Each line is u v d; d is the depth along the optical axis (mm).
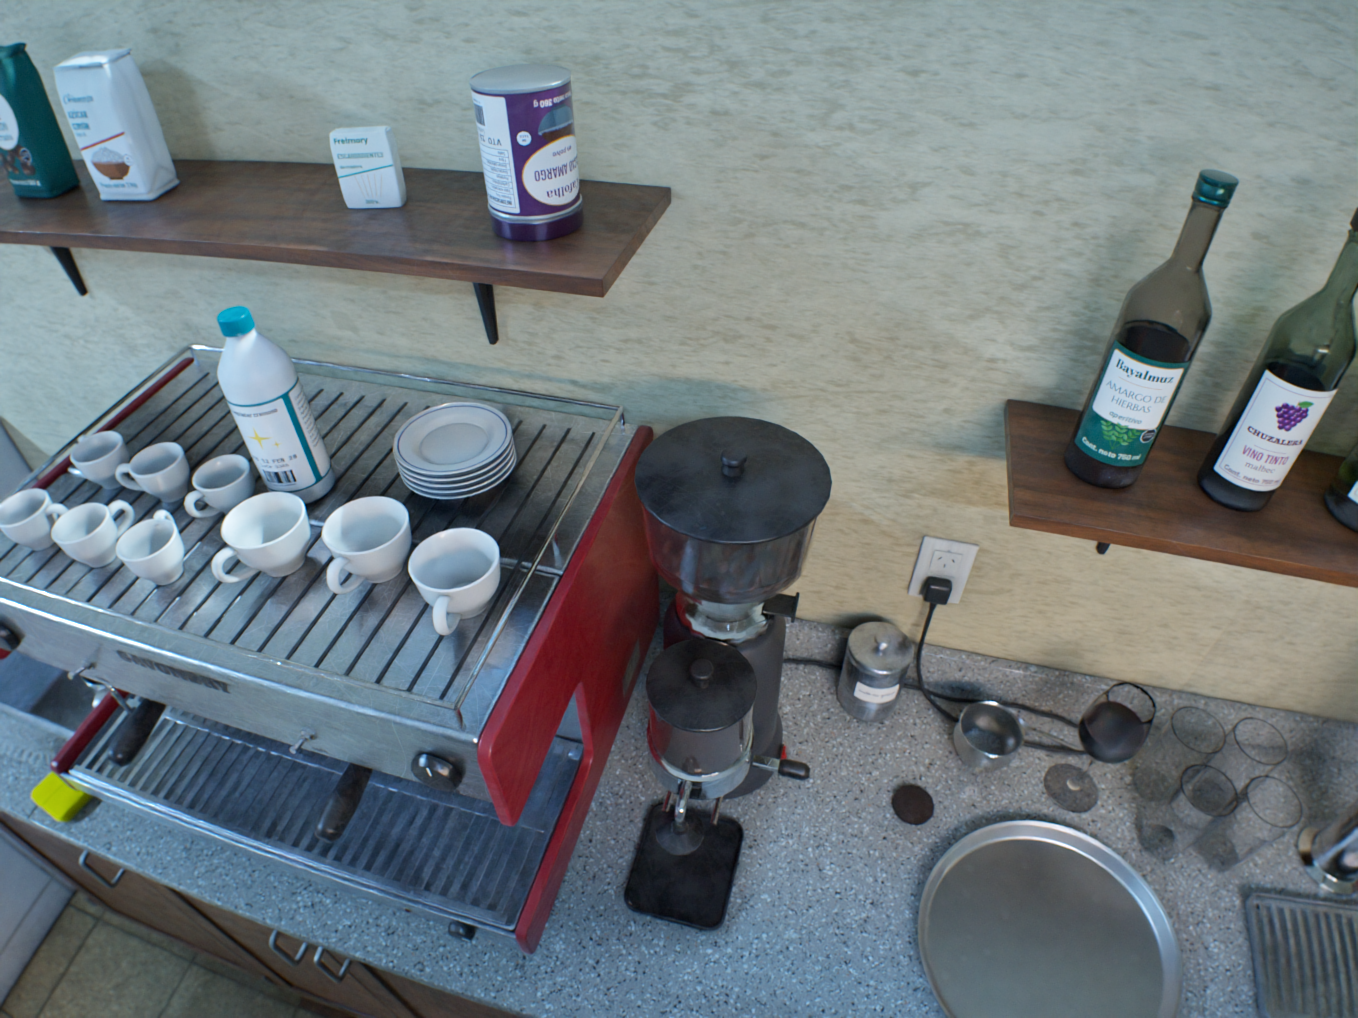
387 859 949
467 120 828
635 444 942
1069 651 1132
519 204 702
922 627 1179
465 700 687
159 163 834
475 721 672
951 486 990
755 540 717
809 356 918
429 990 1121
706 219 838
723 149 782
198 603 768
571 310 960
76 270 1128
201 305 1115
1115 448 734
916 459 976
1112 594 1038
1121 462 741
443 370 1081
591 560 830
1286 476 786
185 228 777
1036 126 690
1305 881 970
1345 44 564
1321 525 731
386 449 944
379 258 713
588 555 816
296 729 747
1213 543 715
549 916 974
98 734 1028
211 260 1052
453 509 866
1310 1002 838
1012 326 828
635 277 907
